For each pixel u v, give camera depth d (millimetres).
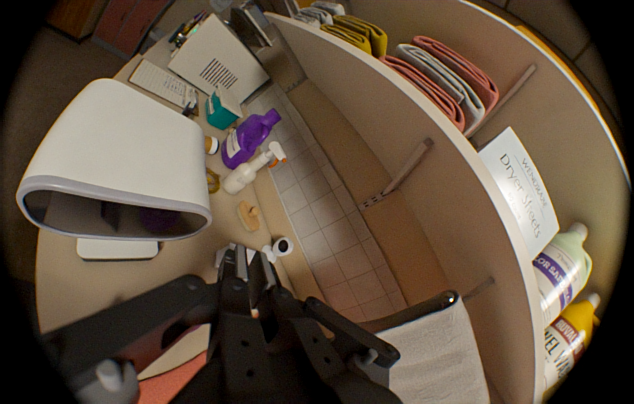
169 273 206
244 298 50
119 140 75
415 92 139
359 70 203
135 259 153
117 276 119
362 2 338
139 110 101
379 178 476
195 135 175
